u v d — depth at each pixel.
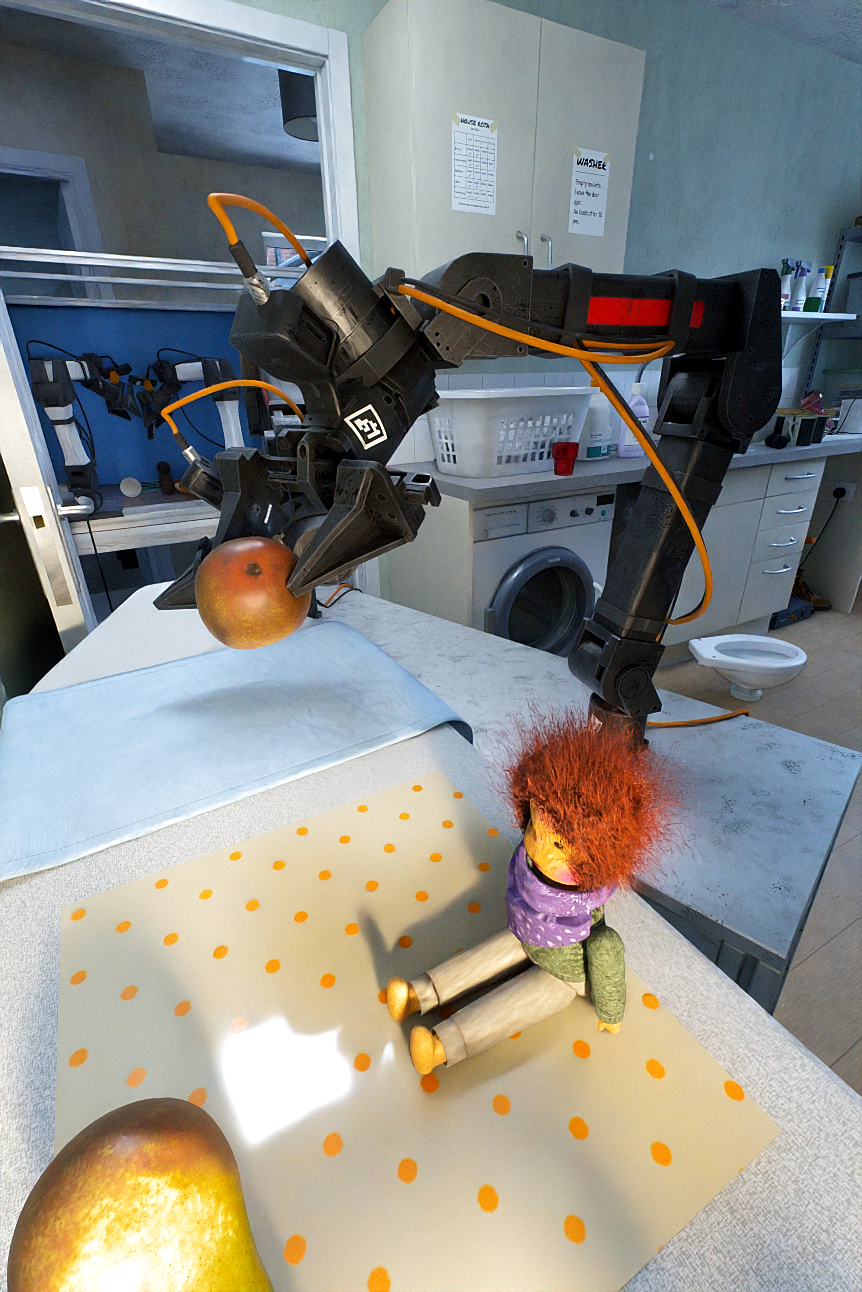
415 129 1.515
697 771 0.600
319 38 1.579
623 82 1.741
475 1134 0.255
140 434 2.814
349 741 0.532
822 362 3.141
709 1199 0.234
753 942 0.421
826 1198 0.235
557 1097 0.268
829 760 0.613
